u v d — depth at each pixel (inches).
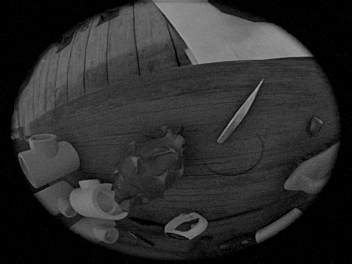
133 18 38.55
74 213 9.45
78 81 48.64
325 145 5.81
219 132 7.43
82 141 9.67
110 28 41.31
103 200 9.53
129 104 8.23
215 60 9.97
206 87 7.15
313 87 5.50
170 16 9.64
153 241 10.98
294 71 5.69
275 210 7.34
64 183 11.21
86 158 9.91
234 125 6.93
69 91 50.62
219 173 7.81
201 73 7.06
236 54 9.45
